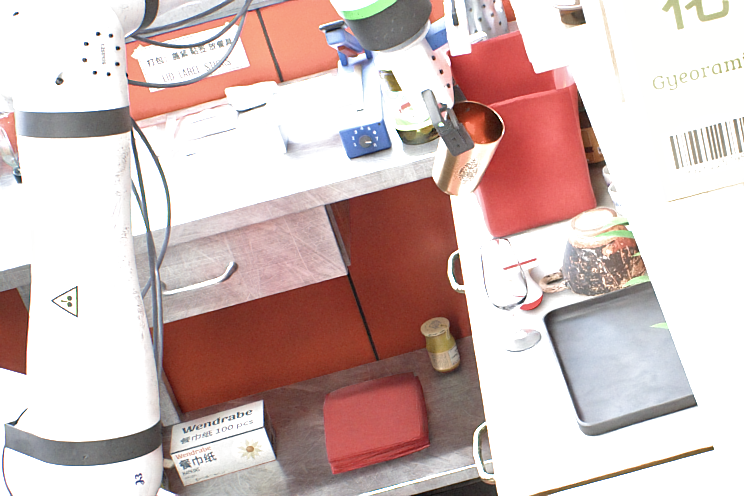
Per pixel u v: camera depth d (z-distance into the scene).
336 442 3.068
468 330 3.408
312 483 3.024
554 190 2.166
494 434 1.783
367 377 3.314
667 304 0.626
